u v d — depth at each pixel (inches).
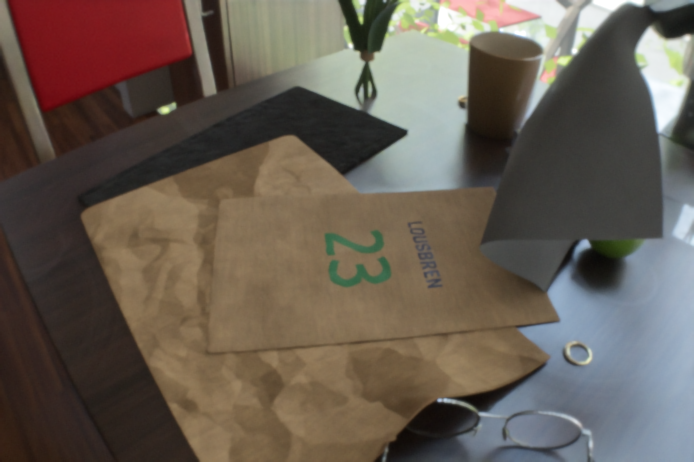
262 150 22.07
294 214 18.94
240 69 55.84
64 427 43.36
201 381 13.85
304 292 16.23
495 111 22.34
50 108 36.31
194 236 18.01
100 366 14.14
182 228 18.34
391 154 22.24
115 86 95.81
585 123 13.36
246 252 17.49
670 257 17.53
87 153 22.61
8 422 43.17
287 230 18.35
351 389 13.51
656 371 13.90
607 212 13.19
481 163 21.82
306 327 15.19
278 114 24.56
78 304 15.88
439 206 19.54
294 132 23.29
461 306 15.82
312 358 14.45
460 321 15.35
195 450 12.31
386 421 11.98
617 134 13.05
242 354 14.56
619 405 13.14
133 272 16.78
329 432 12.45
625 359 14.28
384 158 22.01
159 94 86.75
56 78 35.73
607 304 15.91
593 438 12.45
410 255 17.48
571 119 13.59
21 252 17.67
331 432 12.43
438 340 14.89
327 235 18.21
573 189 13.47
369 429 12.04
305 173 20.80
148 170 21.19
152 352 14.50
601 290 16.38
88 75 37.37
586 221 13.31
